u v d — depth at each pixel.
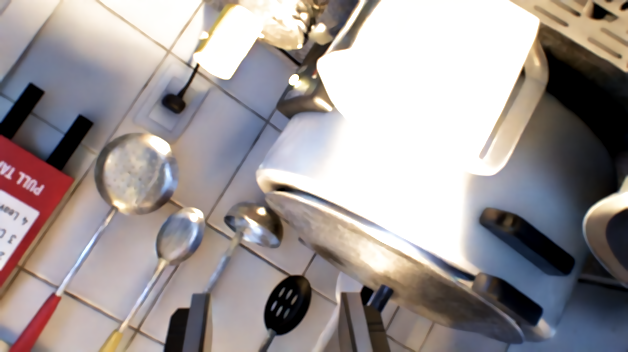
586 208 0.693
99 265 1.005
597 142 0.691
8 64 0.943
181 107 1.012
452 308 0.706
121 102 1.018
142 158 0.997
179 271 1.053
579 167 0.677
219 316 1.079
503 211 0.608
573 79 0.684
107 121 1.010
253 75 1.102
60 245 0.984
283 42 0.698
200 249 1.067
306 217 0.740
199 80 1.058
